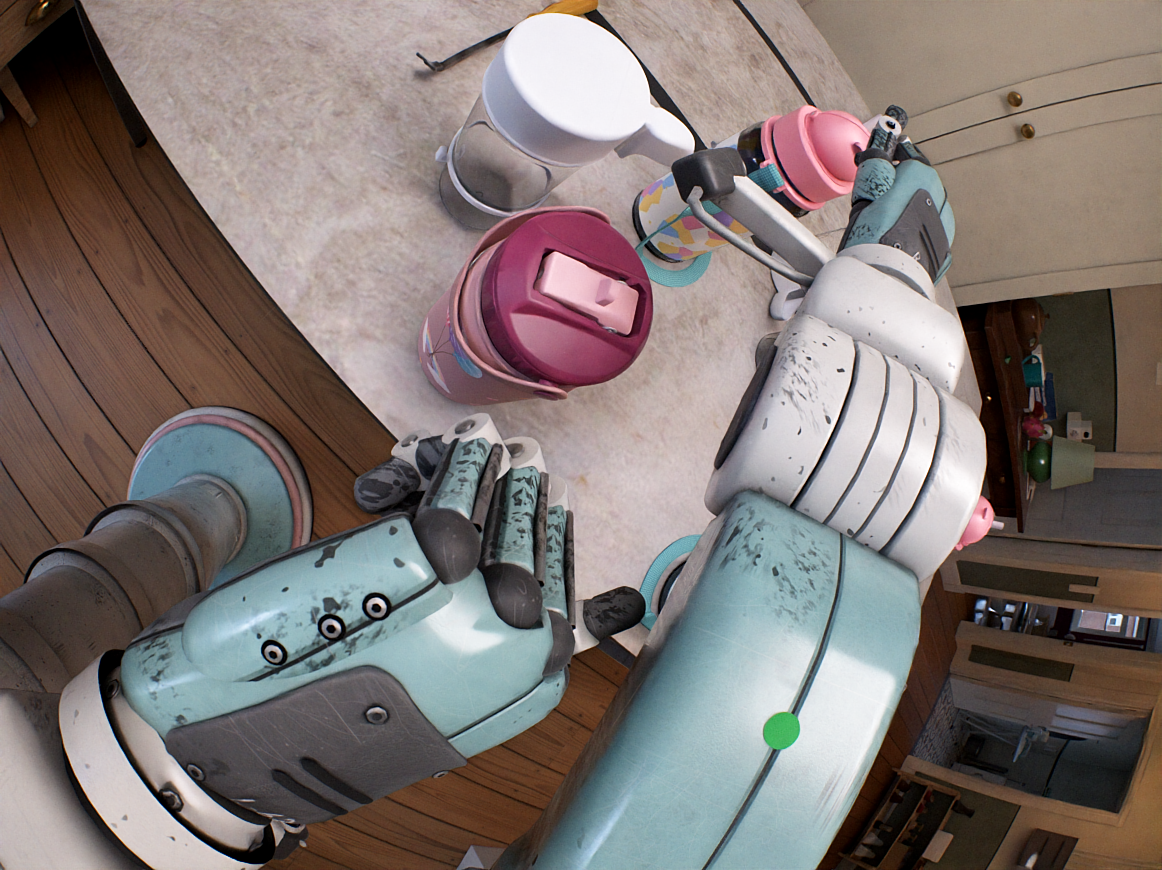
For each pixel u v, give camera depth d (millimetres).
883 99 792
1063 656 2132
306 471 879
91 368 616
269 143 225
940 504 86
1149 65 247
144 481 589
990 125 649
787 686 71
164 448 613
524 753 1110
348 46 244
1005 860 1453
